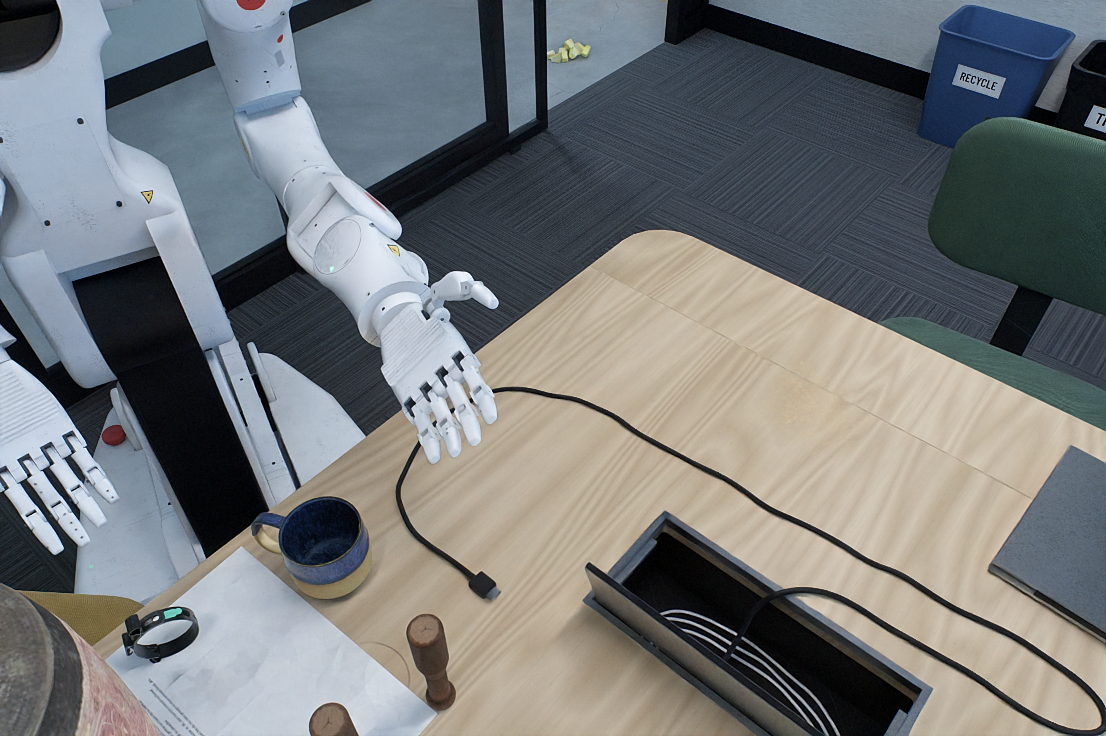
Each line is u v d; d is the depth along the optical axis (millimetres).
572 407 1050
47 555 1755
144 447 1133
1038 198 1353
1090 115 2487
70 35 775
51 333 975
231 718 781
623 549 906
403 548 909
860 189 2675
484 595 860
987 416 1034
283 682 805
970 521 927
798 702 923
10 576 1721
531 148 2862
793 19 3240
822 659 909
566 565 893
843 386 1071
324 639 835
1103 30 2588
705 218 2572
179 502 1191
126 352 1042
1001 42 2744
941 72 2705
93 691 557
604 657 821
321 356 2163
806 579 879
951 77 2693
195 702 792
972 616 842
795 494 955
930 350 1116
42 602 1128
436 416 701
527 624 846
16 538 1785
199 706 789
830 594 859
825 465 983
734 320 1160
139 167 955
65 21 765
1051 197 1339
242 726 776
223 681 806
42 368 1944
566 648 827
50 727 504
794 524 926
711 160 2801
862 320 1158
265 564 896
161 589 1278
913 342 1127
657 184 2704
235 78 967
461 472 980
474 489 963
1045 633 835
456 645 830
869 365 1097
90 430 1994
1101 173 1275
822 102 3069
